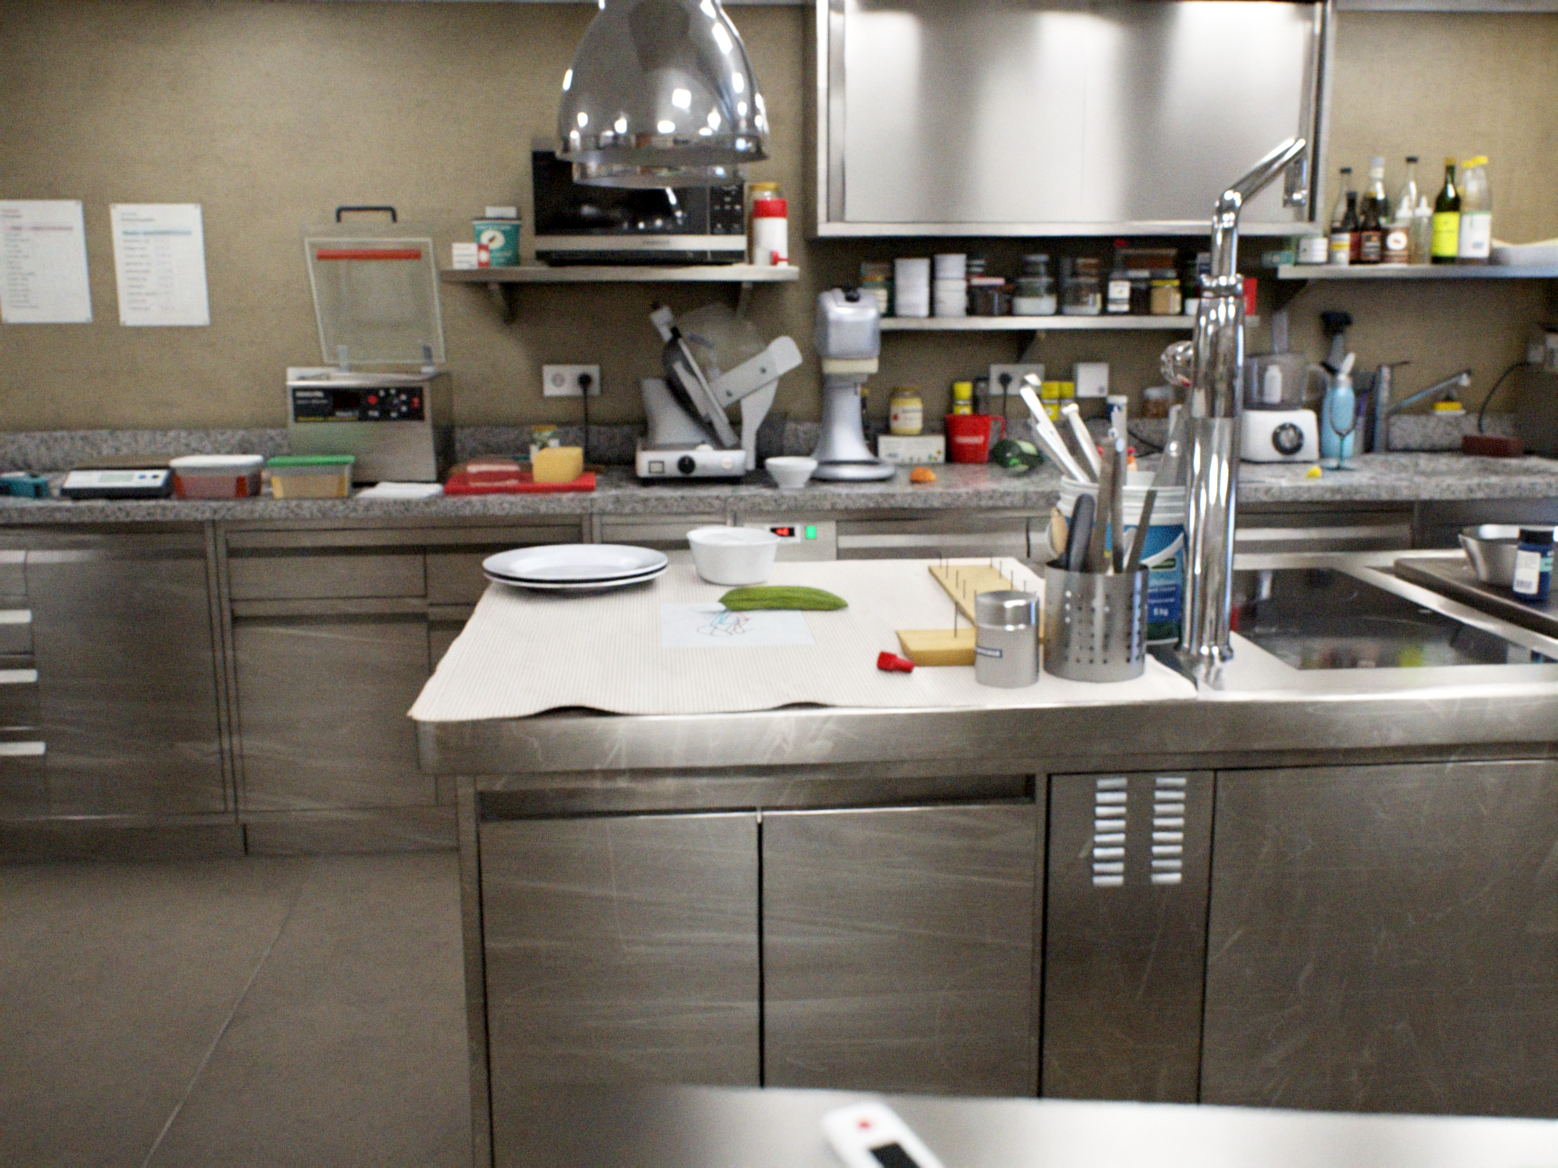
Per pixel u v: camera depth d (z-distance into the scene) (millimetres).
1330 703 1819
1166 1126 892
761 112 1846
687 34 1777
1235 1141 876
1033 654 1859
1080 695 1832
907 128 3857
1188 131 3945
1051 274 4354
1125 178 3955
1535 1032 1974
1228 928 1910
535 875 1822
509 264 3962
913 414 4236
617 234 3781
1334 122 4336
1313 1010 1942
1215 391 1943
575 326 4274
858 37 3805
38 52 4024
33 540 3564
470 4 4088
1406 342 4477
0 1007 3011
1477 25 4316
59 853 3775
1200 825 1880
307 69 4086
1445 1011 1957
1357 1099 1972
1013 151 3890
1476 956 1946
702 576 2541
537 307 4256
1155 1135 883
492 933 1832
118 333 4178
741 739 1769
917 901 1869
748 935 1859
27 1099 2667
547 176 3741
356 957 3228
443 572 3657
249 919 3426
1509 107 4368
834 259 4296
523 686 1881
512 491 3677
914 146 3868
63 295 4144
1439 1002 1954
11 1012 2989
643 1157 863
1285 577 2567
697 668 1966
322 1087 2702
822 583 2526
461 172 4169
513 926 1832
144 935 3344
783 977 1874
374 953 3246
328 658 3674
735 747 1770
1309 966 1929
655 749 1763
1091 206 3962
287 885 3620
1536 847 1923
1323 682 1887
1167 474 2024
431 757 1745
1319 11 3913
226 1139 2538
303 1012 2983
